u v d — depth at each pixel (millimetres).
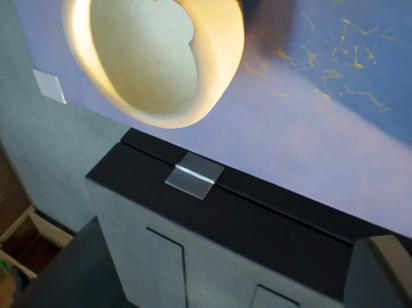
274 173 401
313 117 331
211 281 707
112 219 743
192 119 289
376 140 313
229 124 387
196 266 695
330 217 641
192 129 420
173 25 320
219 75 257
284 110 342
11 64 1798
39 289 1442
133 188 674
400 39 251
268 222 635
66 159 2159
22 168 2617
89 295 1456
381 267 72
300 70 307
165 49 331
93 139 1863
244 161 412
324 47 284
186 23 313
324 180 373
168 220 637
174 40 326
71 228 2908
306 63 300
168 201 658
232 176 693
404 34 247
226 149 414
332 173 362
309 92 317
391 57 262
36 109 1960
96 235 1604
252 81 338
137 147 735
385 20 248
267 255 598
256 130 374
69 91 489
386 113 293
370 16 251
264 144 381
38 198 2852
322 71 298
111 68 324
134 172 696
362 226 630
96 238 1592
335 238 622
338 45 277
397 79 271
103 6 301
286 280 577
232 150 410
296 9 275
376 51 265
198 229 626
